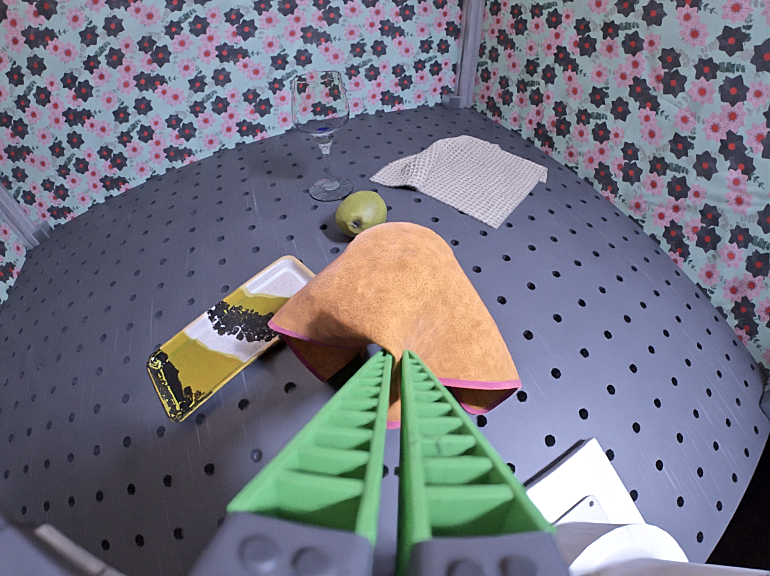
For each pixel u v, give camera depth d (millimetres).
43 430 212
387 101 672
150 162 522
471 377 160
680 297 328
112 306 332
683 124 275
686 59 221
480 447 53
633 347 285
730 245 267
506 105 614
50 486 175
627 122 366
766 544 238
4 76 215
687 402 234
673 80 256
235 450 233
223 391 268
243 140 599
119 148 459
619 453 216
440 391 84
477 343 159
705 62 199
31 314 320
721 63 180
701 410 224
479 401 249
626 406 244
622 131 383
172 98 451
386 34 533
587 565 106
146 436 232
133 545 163
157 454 222
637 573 81
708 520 149
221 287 349
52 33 226
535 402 258
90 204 499
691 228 326
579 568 106
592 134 444
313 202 449
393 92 658
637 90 320
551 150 555
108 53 315
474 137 600
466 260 370
